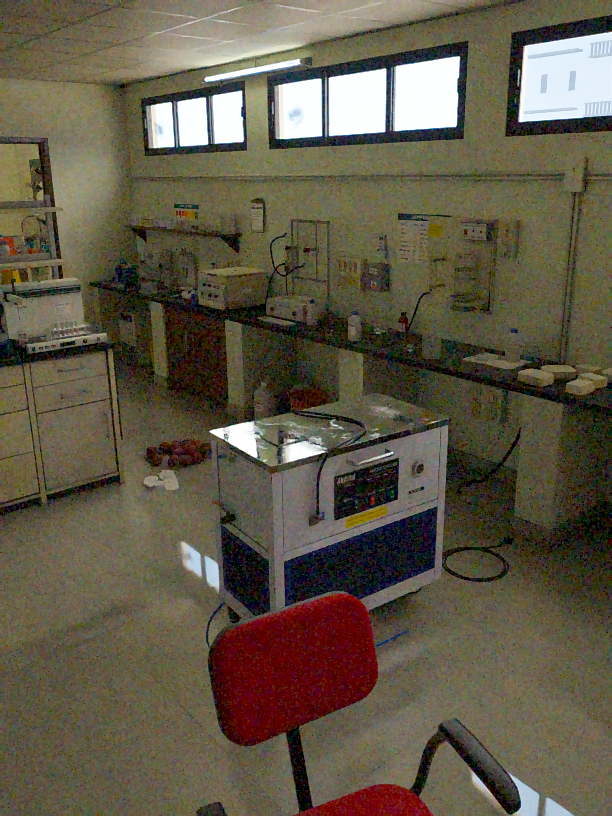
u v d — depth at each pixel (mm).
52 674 2687
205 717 2464
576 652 2772
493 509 3952
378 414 2888
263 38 4518
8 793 2170
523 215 3843
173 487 4277
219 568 2887
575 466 3524
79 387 4046
